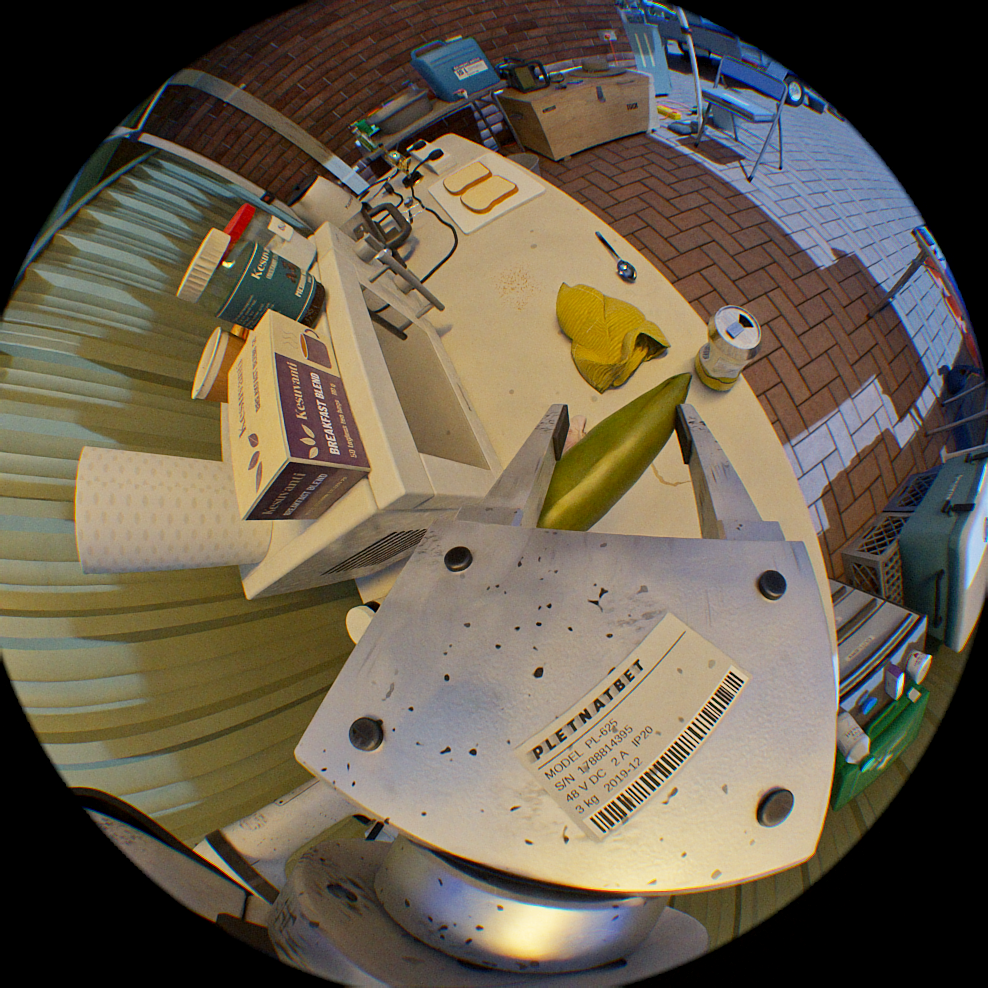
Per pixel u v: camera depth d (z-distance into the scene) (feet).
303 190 1.581
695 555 0.170
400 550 1.355
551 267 1.438
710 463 0.292
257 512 0.595
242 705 1.141
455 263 1.698
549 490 0.449
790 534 0.925
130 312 1.129
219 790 0.684
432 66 1.429
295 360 0.644
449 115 3.354
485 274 1.602
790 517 0.930
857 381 1.968
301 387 0.624
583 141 3.349
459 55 1.290
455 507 1.027
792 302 2.414
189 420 1.649
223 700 1.096
